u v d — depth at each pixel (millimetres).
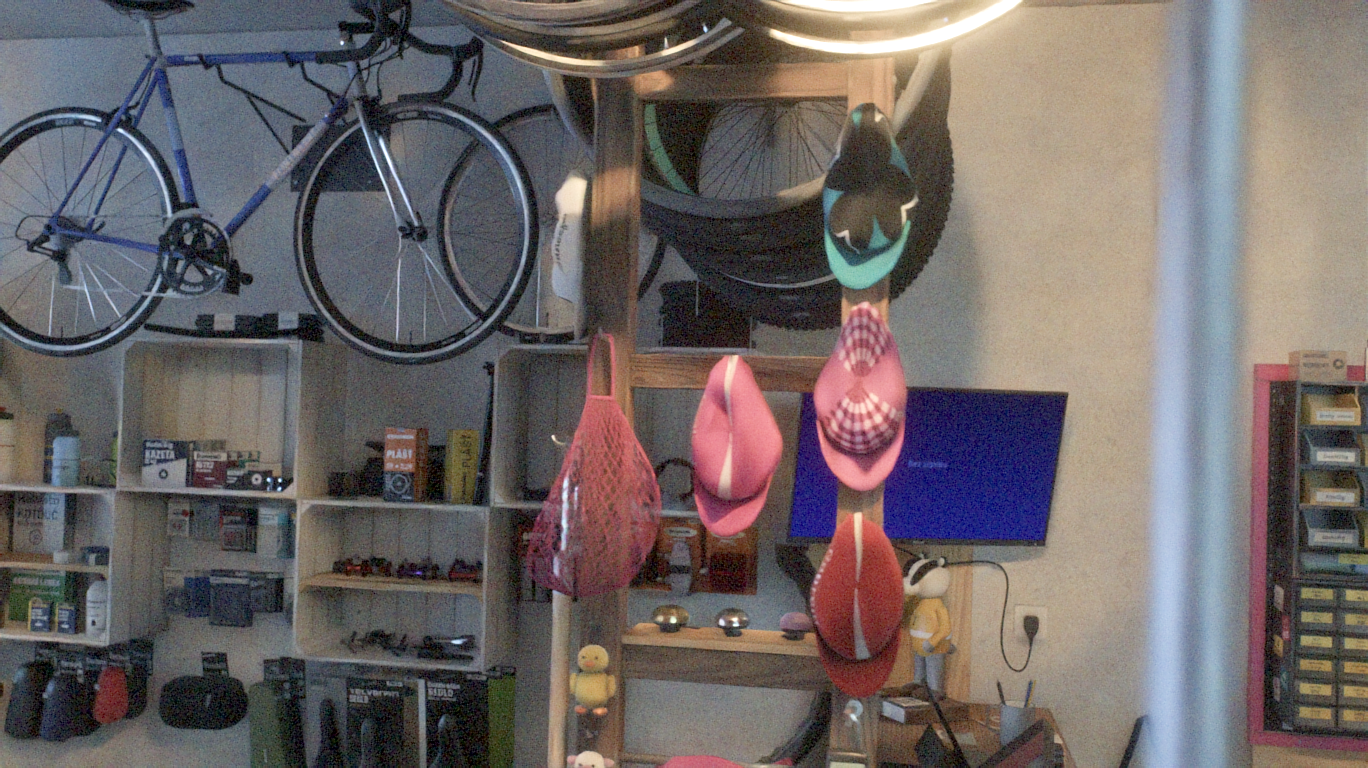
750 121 3458
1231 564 306
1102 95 3284
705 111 3071
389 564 3458
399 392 3630
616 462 1677
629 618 3483
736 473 1622
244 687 3696
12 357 3816
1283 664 3048
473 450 3375
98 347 3224
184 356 3749
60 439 3573
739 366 1619
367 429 3646
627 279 1686
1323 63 3184
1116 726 3232
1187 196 310
